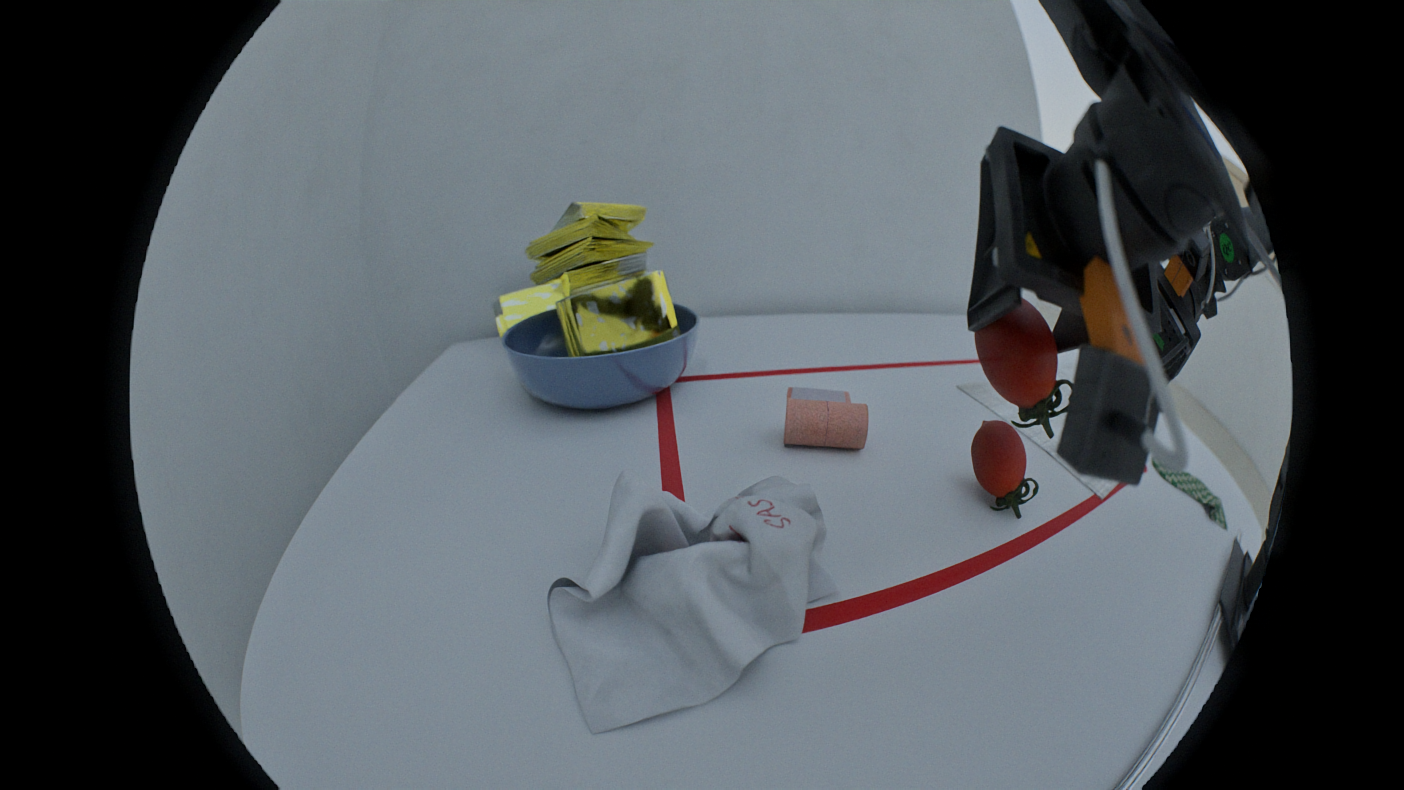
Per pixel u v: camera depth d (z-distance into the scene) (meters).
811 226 0.784
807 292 0.846
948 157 0.735
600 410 0.470
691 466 0.374
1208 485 0.188
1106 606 0.159
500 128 0.595
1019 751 0.097
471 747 0.124
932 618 0.210
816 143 0.705
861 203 0.772
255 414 0.301
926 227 0.811
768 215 0.764
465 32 0.454
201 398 0.151
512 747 0.133
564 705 0.167
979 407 0.459
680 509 0.272
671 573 0.201
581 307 0.506
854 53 0.609
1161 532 0.187
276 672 0.079
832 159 0.724
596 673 0.183
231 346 0.231
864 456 0.380
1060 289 0.112
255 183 0.198
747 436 0.418
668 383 0.474
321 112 0.307
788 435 0.384
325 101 0.301
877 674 0.181
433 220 0.646
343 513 0.272
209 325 0.164
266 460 0.320
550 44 0.528
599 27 0.529
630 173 0.690
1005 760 0.096
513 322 0.675
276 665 0.086
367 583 0.210
